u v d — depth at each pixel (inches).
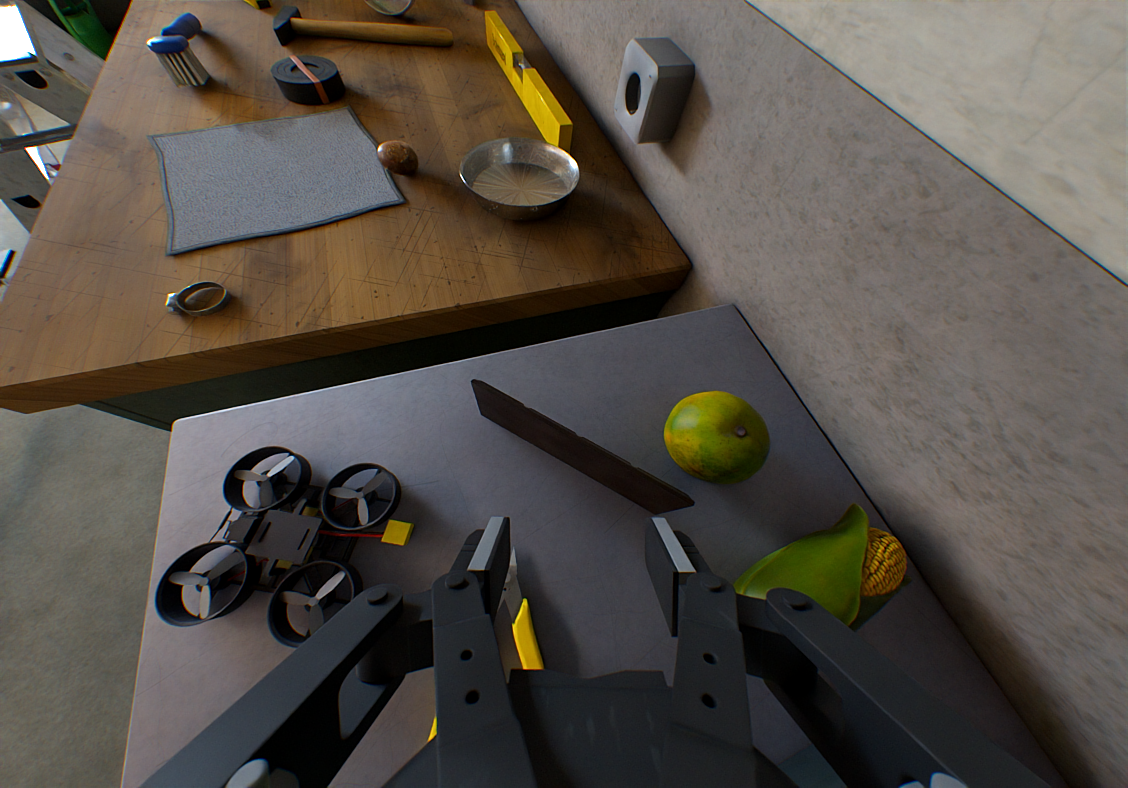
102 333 13.66
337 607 9.66
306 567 9.47
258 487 10.88
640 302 20.52
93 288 14.55
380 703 3.36
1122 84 6.14
